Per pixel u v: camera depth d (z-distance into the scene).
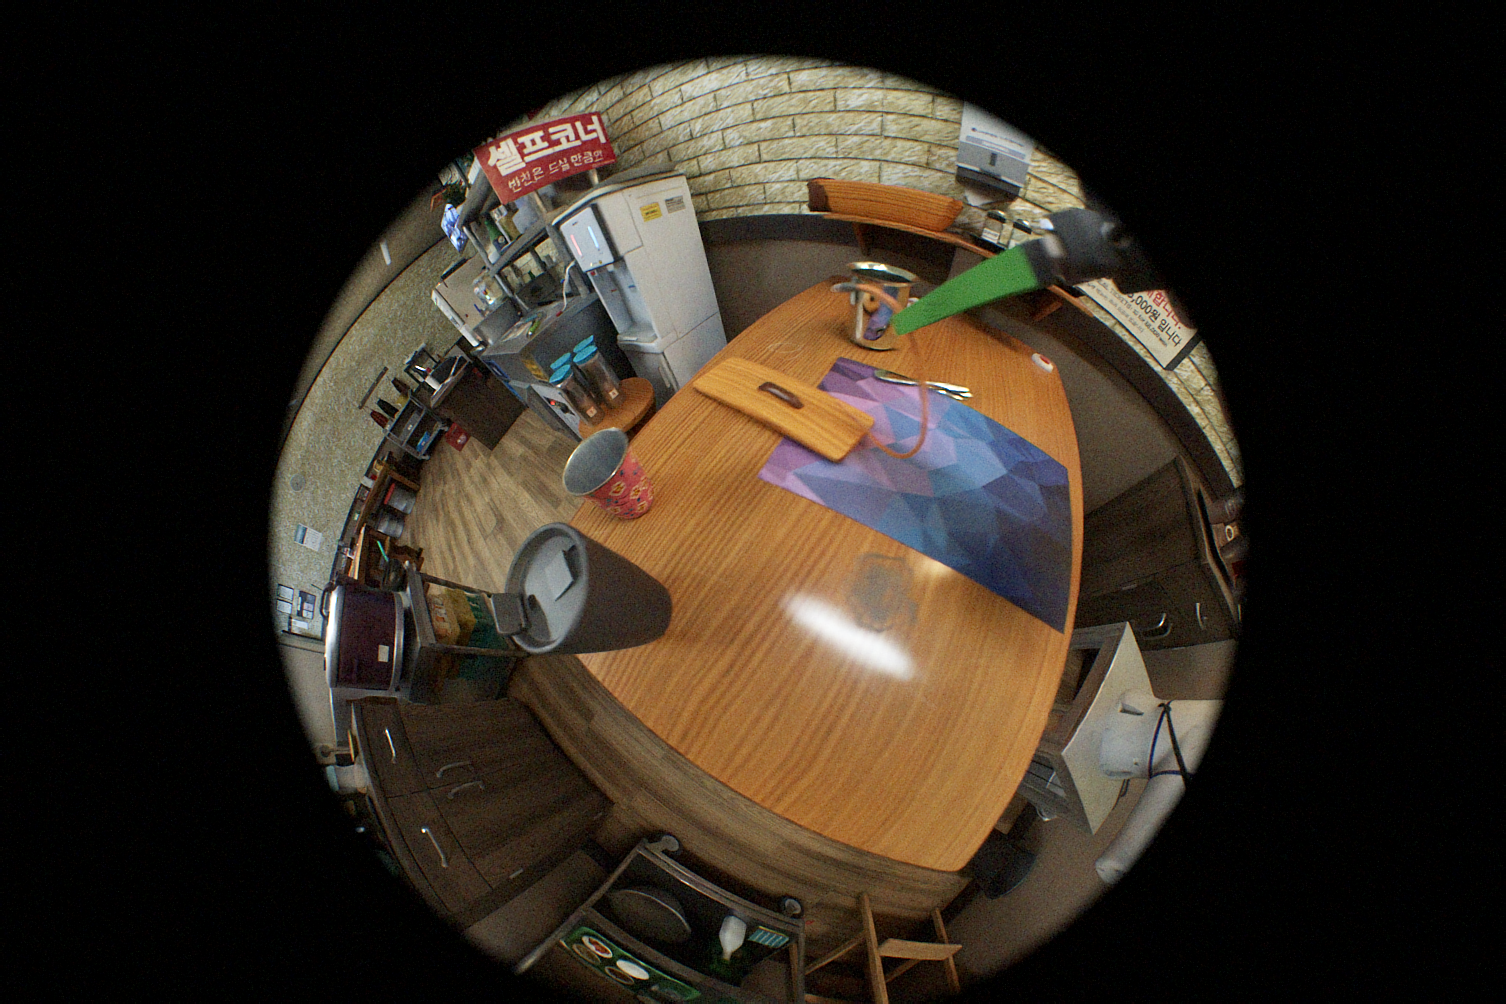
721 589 0.268
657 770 0.798
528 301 0.767
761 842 0.657
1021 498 0.253
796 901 0.503
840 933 0.397
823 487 0.289
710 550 0.283
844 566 0.260
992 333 0.388
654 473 0.329
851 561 0.261
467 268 0.525
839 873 0.560
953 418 0.304
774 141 0.198
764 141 0.203
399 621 0.430
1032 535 0.235
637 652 0.256
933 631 0.226
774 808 0.187
